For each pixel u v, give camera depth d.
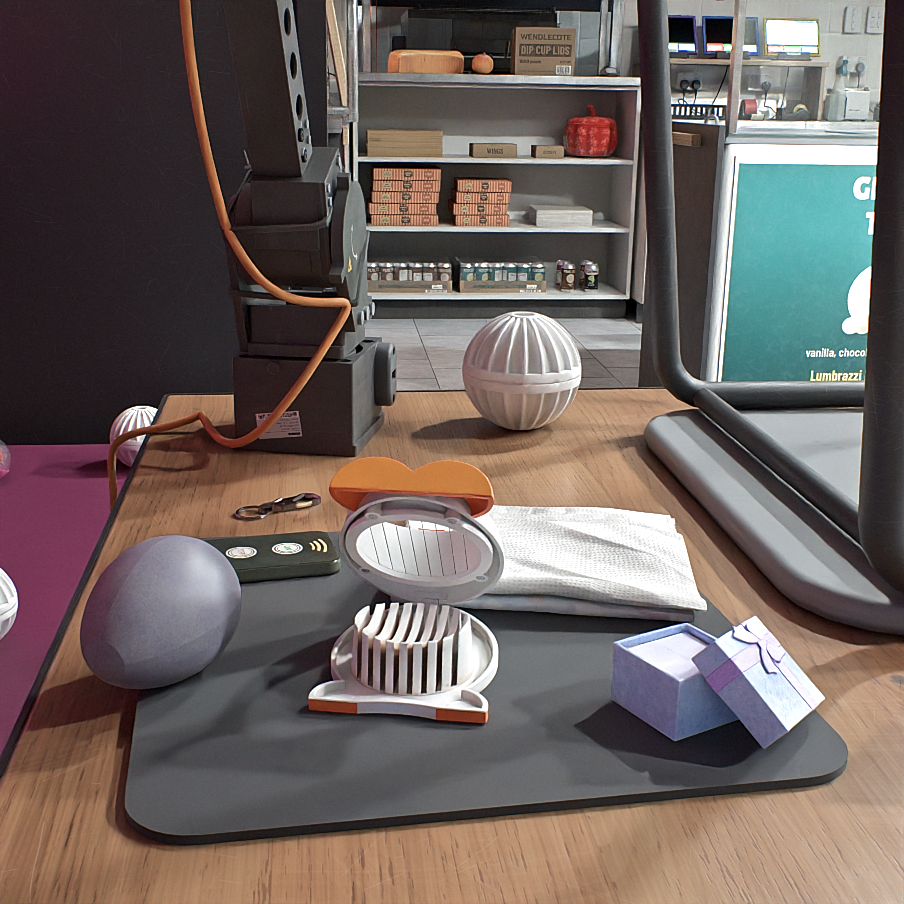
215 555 0.501
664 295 0.876
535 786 0.432
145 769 0.438
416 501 0.496
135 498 0.741
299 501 0.738
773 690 0.457
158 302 1.885
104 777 0.440
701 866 0.395
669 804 0.429
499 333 0.874
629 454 0.850
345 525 0.512
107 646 0.462
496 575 0.536
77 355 1.896
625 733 0.469
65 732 0.470
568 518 0.685
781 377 3.427
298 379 0.780
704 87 5.672
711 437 0.832
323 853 0.398
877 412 0.522
